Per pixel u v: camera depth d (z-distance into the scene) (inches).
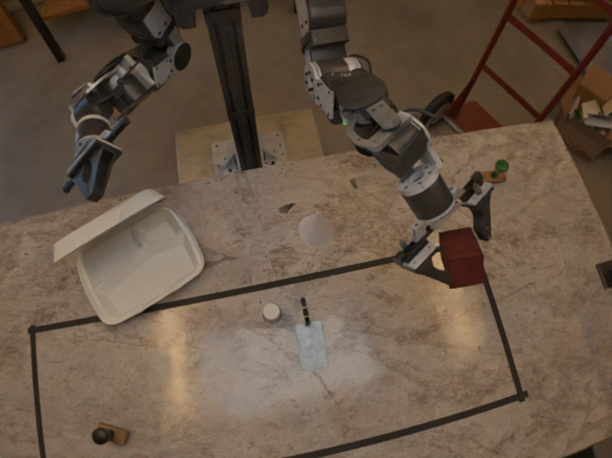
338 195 34.73
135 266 32.18
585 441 27.28
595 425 27.67
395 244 33.18
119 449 27.55
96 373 29.50
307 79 25.49
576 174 35.62
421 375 29.52
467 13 84.33
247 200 34.58
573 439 27.39
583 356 29.68
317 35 23.71
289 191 34.87
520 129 37.32
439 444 27.72
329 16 23.38
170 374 29.58
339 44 24.96
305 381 29.45
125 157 70.83
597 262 32.51
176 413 28.58
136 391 29.09
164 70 29.19
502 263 32.56
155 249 32.55
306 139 50.06
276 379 29.50
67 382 29.20
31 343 30.18
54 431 27.83
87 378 29.35
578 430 27.62
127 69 28.00
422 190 19.46
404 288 31.89
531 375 29.31
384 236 33.42
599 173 69.89
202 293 31.78
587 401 28.39
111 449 27.53
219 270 32.44
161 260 32.68
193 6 23.39
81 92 24.93
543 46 49.00
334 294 31.75
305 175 35.41
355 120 20.39
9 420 27.95
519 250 32.95
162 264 32.56
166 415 28.52
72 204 67.63
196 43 80.45
